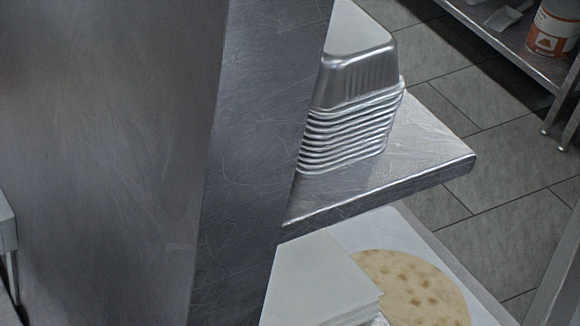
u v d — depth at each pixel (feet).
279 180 2.203
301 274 3.532
